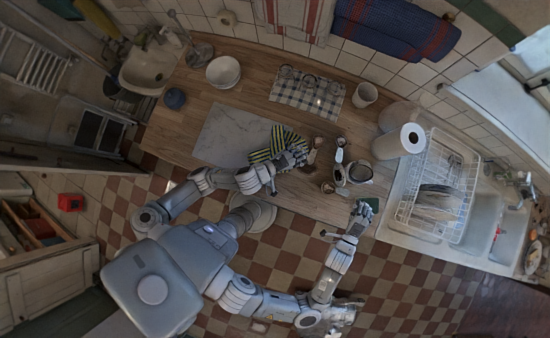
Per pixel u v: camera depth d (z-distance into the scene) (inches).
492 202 31.00
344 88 29.87
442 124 28.55
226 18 22.39
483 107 20.23
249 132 29.63
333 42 22.89
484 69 20.52
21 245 40.53
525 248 28.64
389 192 29.51
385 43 17.92
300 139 29.60
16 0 13.87
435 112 27.36
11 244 33.75
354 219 18.50
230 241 24.27
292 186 29.36
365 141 29.65
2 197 45.09
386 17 12.67
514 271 28.41
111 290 7.33
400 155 23.16
